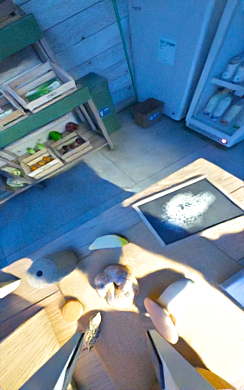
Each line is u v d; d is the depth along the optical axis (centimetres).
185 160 120.0
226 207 25.5
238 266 22.1
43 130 138.9
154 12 81.3
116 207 30.5
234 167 108.6
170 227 26.2
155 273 24.1
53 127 141.3
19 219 131.9
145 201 28.8
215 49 71.3
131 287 22.2
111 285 23.4
